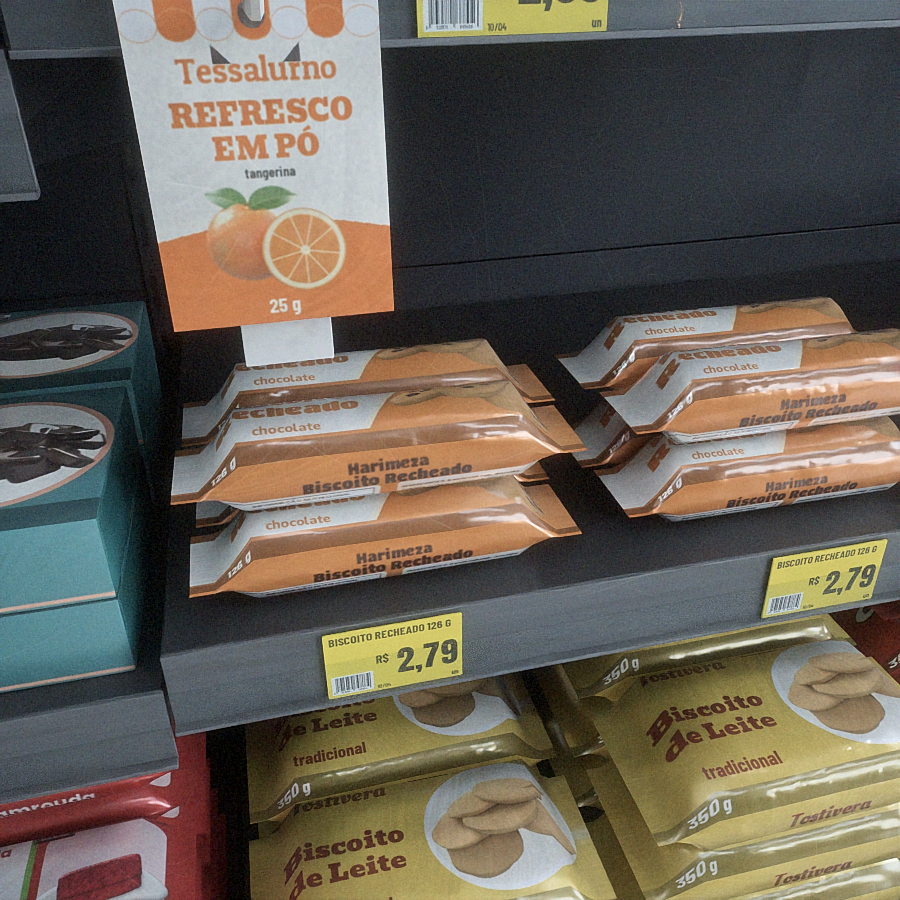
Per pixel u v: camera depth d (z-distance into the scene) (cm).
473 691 62.5
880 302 74.8
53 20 25.5
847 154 78.7
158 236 27.3
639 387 43.6
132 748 39.4
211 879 57.5
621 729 55.7
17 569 35.8
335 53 26.1
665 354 43.2
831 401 42.5
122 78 61.7
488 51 67.0
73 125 41.1
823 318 47.6
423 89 67.2
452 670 41.6
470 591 41.1
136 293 69.4
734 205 78.4
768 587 44.1
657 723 53.4
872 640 68.5
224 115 26.1
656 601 43.1
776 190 78.7
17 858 47.2
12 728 37.3
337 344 68.4
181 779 53.5
